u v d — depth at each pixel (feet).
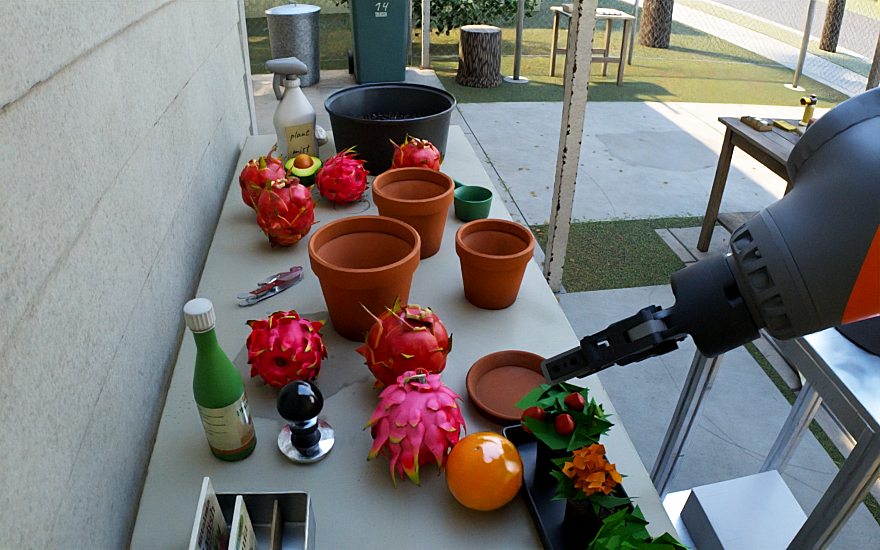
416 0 18.889
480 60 15.288
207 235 3.682
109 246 2.108
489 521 1.921
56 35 1.651
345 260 2.851
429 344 2.214
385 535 1.875
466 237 2.977
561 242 7.234
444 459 2.016
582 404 1.901
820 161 1.267
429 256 3.327
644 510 1.935
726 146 7.645
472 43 15.128
